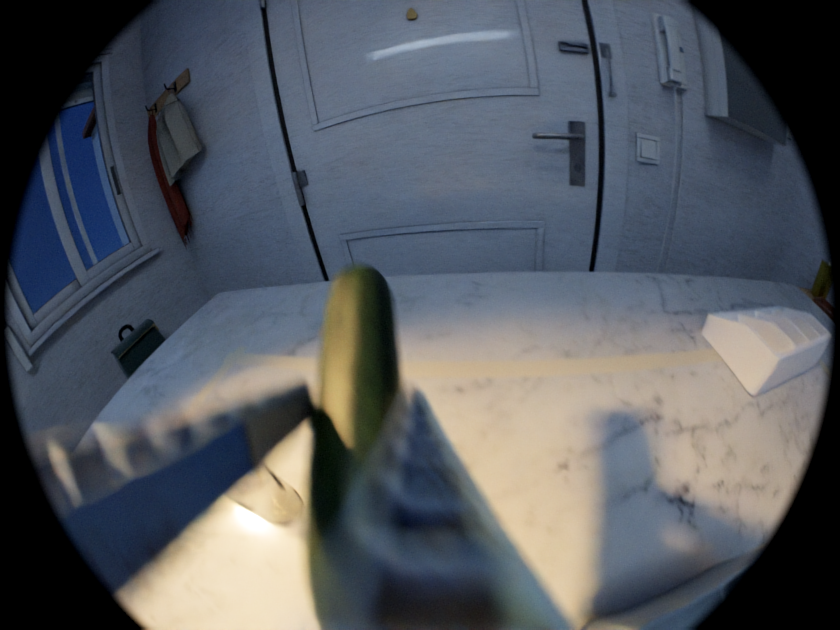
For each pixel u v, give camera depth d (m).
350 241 0.885
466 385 0.270
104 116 0.408
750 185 0.377
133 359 0.649
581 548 0.121
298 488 0.193
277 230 0.910
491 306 0.379
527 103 0.528
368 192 0.771
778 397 0.123
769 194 0.344
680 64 0.266
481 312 0.371
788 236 0.350
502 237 0.770
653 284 0.361
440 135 0.632
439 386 0.274
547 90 0.491
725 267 0.570
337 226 0.860
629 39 0.314
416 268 0.896
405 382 0.286
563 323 0.323
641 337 0.272
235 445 0.054
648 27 0.262
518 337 0.317
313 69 0.549
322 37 0.481
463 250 0.823
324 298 0.480
